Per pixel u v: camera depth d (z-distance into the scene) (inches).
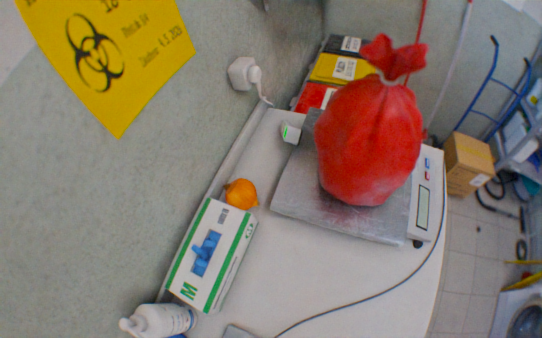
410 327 12.08
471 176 39.39
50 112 5.16
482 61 29.28
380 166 10.26
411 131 9.12
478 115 41.62
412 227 14.93
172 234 15.78
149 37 8.83
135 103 9.73
